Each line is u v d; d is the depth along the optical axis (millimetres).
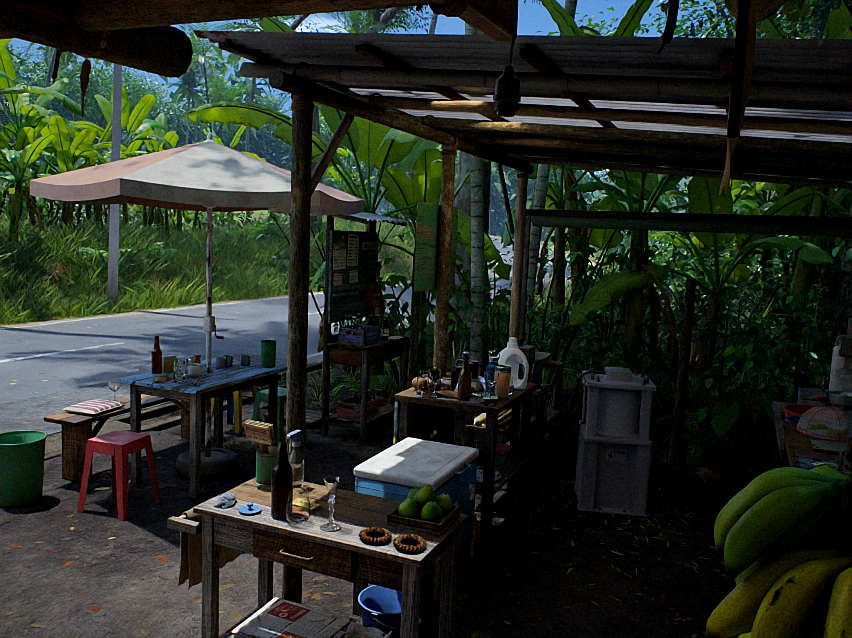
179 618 3255
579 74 2410
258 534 2528
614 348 7495
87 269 14871
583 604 3530
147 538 4063
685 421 6009
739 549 792
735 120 555
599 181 6630
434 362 4371
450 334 8017
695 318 9491
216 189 4096
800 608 731
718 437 5814
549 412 5490
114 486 4670
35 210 14846
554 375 6474
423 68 2627
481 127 3813
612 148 4143
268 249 21682
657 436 6423
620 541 4289
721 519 859
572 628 3308
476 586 3666
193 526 2614
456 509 2603
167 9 1060
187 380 4814
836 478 822
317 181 3064
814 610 773
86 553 3850
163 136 26582
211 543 2626
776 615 734
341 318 6259
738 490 5271
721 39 1974
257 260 21336
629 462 4745
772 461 5023
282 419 5715
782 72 2208
